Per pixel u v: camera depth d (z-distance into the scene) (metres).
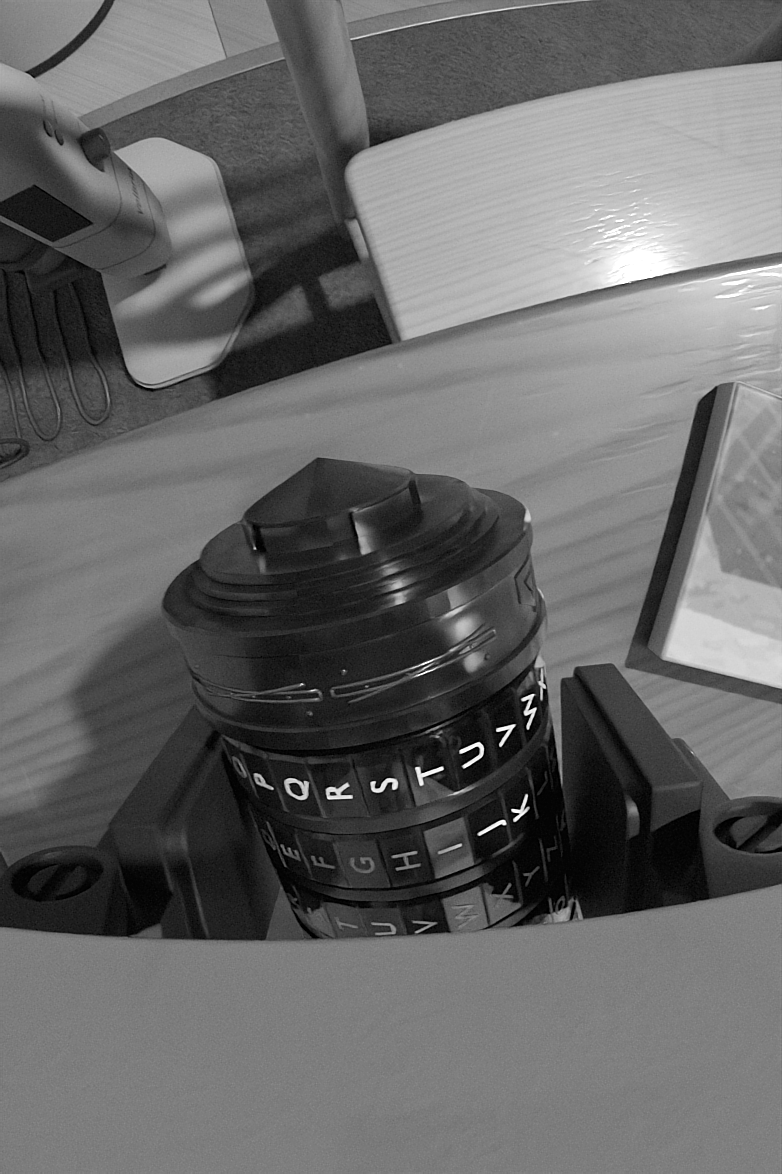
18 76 0.403
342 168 0.479
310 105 0.386
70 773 0.181
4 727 0.179
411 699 0.073
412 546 0.074
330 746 0.073
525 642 0.079
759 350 0.160
